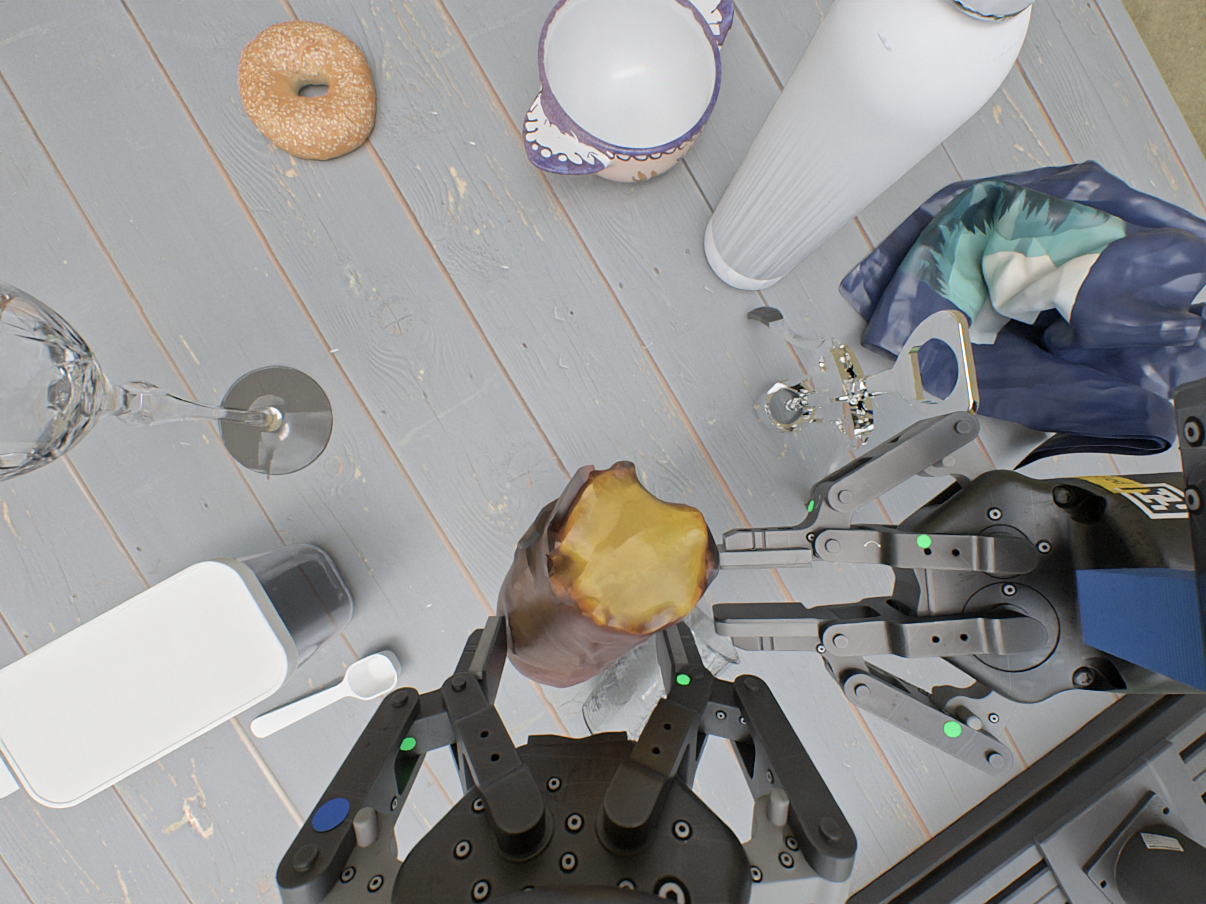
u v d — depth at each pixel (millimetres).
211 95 300
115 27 294
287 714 295
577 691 319
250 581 205
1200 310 255
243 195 301
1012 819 329
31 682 194
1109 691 143
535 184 318
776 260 273
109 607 293
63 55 291
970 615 151
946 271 311
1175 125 363
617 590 140
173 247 297
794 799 112
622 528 143
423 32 312
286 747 302
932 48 142
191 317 298
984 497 155
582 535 140
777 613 171
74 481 291
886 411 340
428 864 99
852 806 336
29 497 289
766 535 170
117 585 293
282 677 203
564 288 319
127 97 295
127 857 292
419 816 309
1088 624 127
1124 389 278
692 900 92
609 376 322
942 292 311
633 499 149
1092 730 346
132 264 295
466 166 314
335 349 306
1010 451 348
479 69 315
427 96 312
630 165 273
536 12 319
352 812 110
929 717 153
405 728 136
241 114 301
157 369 296
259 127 287
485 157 315
